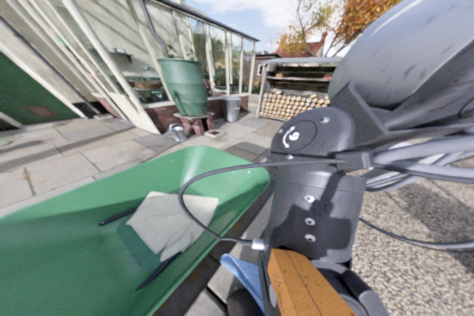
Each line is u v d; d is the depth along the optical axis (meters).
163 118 1.900
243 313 0.165
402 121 0.056
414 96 0.051
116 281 0.368
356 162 0.053
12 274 0.291
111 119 2.560
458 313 0.488
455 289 0.545
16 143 1.615
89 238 0.450
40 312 0.260
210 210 0.605
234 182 0.630
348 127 0.062
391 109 0.062
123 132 2.031
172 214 0.565
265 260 0.099
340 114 0.066
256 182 0.559
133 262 0.429
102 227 0.501
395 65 0.053
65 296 0.296
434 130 0.058
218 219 0.514
